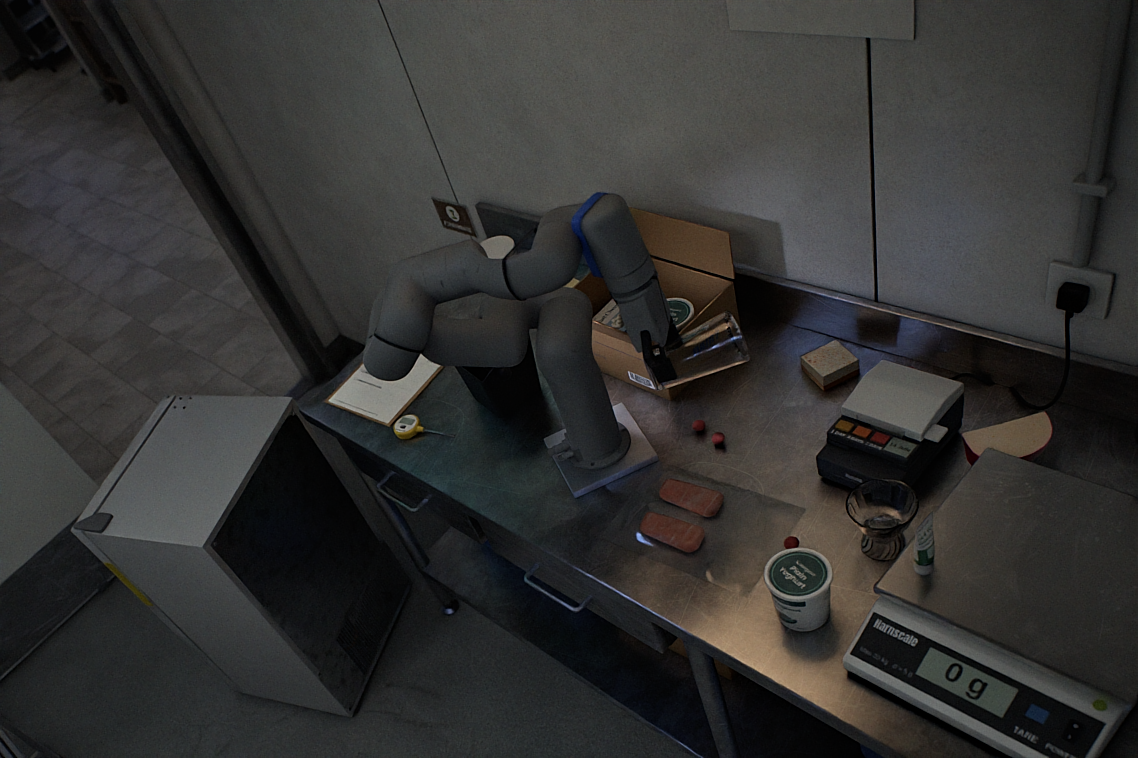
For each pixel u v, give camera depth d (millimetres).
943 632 1318
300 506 2501
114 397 4431
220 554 2253
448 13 1997
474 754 2580
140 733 3068
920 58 1345
